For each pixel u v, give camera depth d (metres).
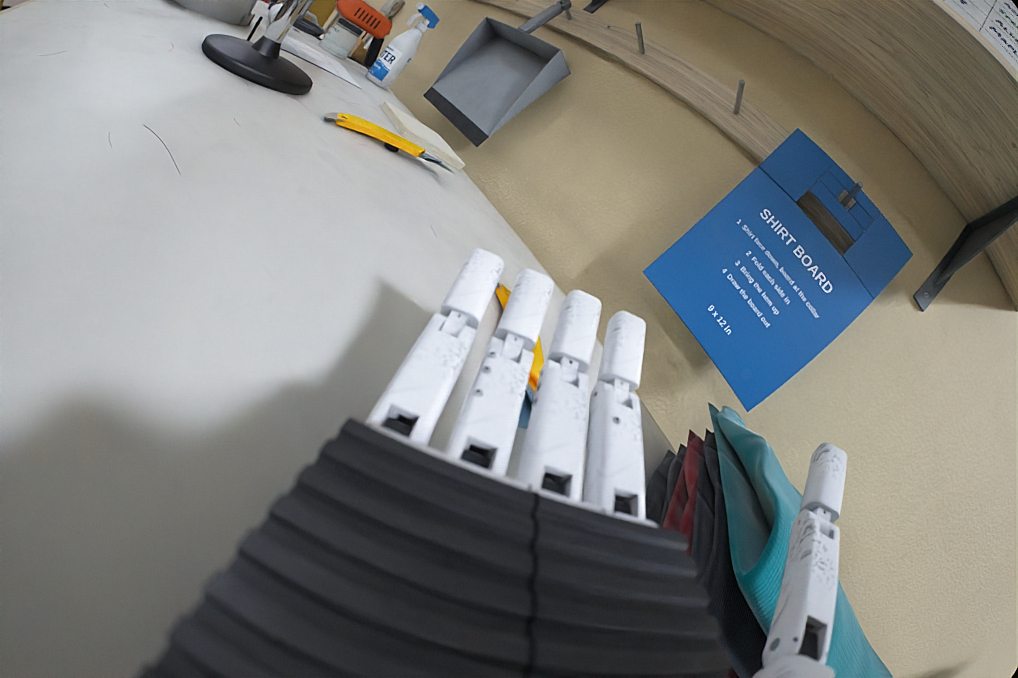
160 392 0.069
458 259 0.301
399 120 0.492
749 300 0.354
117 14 0.100
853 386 0.307
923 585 0.176
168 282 0.088
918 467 0.231
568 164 0.544
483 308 0.113
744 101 0.361
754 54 0.352
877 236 0.253
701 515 0.157
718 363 0.375
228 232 0.124
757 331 0.349
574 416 0.094
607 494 0.078
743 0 0.301
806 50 0.283
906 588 0.197
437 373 0.089
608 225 0.508
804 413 0.347
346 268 0.177
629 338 0.119
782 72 0.331
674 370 0.453
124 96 0.095
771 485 0.118
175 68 0.147
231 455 0.078
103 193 0.073
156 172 0.102
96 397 0.051
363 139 0.341
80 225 0.061
